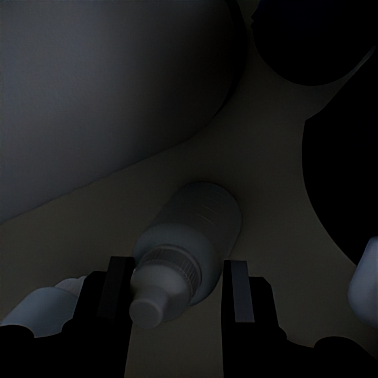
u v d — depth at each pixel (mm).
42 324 211
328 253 242
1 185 97
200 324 263
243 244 248
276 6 145
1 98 93
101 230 260
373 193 139
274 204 241
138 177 250
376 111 133
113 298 176
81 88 115
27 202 112
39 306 220
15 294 279
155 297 175
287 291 250
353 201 146
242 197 243
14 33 101
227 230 218
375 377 144
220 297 257
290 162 235
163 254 191
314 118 154
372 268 136
